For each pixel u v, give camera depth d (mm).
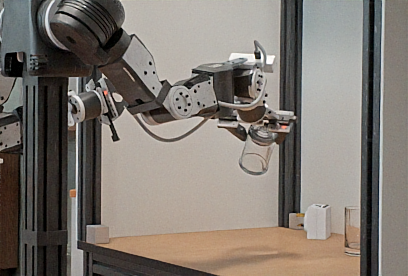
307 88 2627
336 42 2537
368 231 1595
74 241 3844
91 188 2351
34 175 1925
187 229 2529
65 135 1932
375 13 1574
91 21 1758
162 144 2488
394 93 1572
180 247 2272
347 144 2507
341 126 2524
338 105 2532
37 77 1899
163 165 2490
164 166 2492
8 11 1932
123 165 2435
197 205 2542
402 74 1580
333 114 2547
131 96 1860
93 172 2361
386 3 1560
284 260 2102
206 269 1980
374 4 1589
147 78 1840
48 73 1863
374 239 1579
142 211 2464
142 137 2459
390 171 1572
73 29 1752
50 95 1914
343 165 2519
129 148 2442
